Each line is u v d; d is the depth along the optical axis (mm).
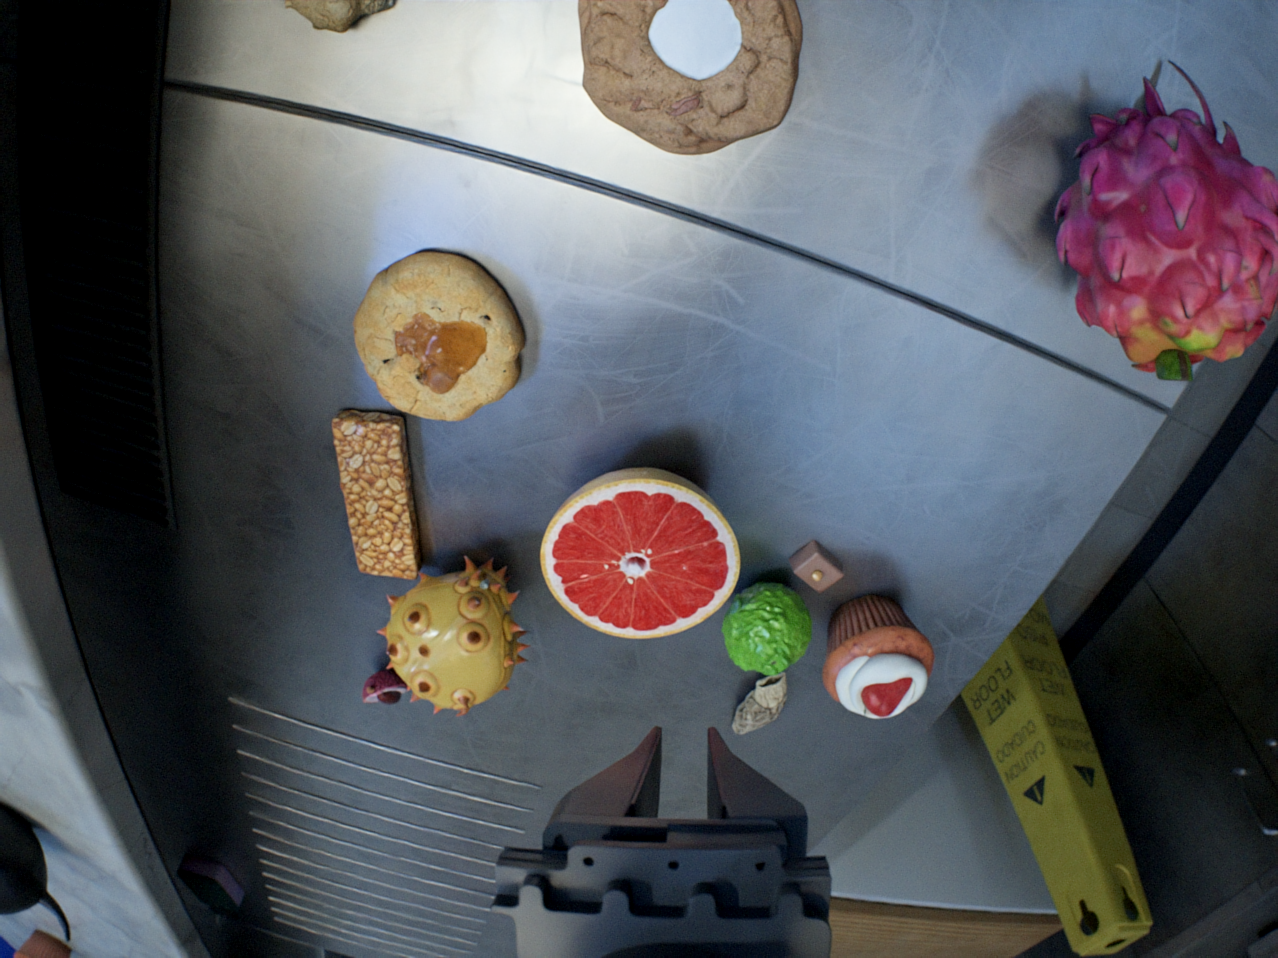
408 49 301
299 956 980
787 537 447
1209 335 246
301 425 416
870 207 334
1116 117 263
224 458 432
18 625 275
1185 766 1175
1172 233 239
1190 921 1010
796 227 342
